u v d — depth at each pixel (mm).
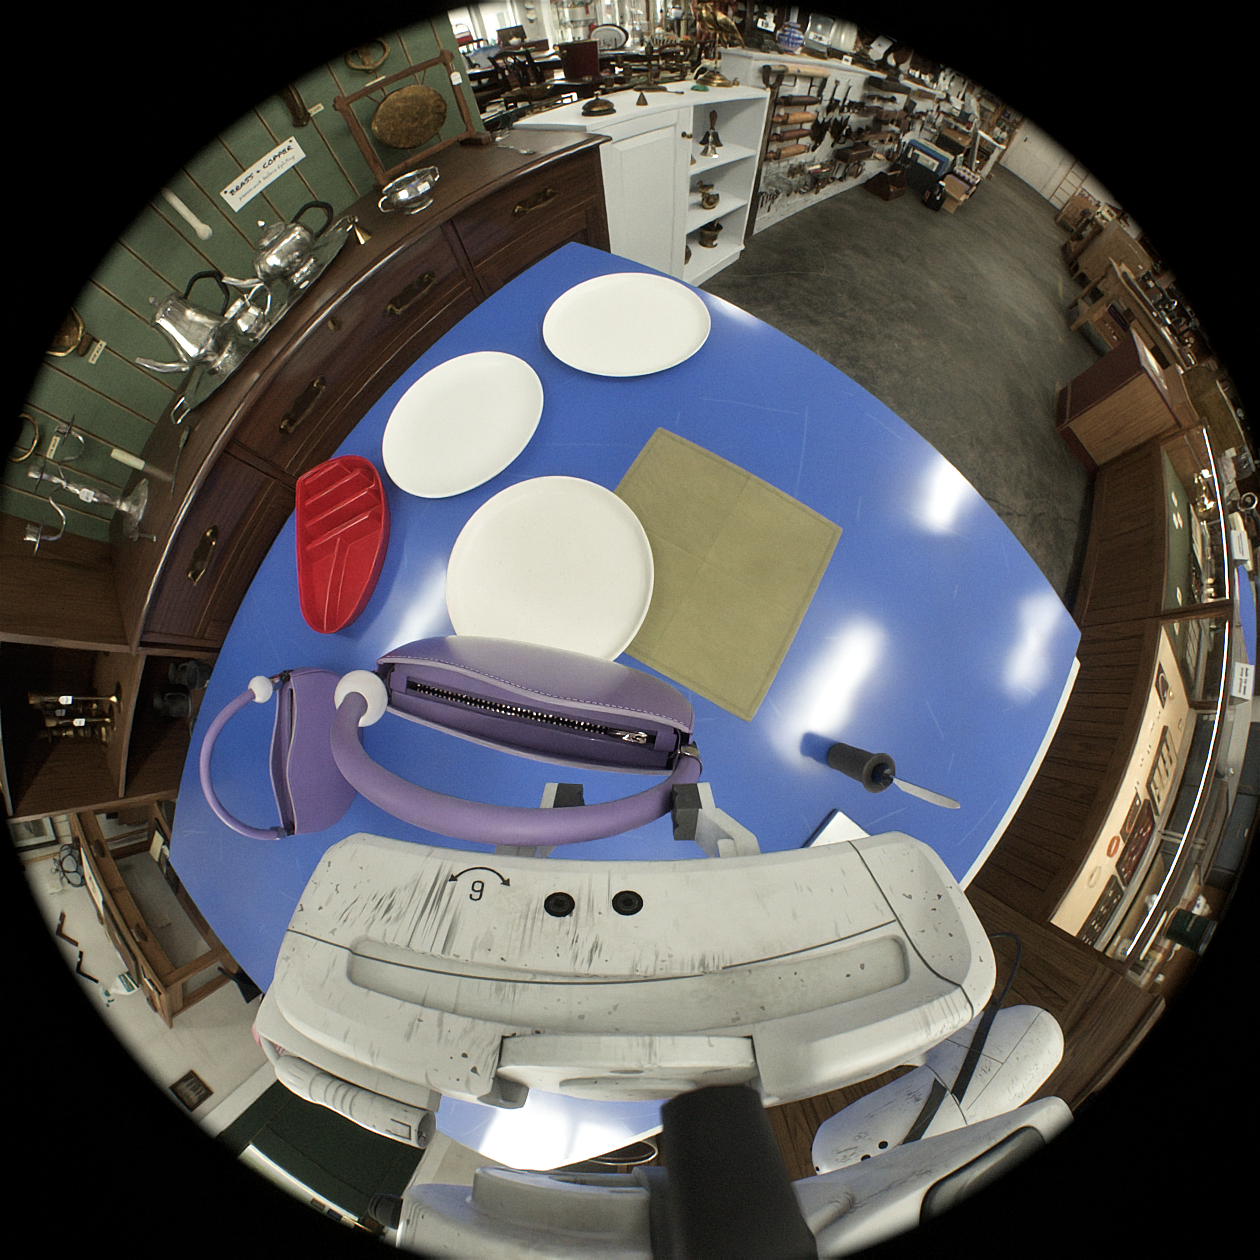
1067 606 1146
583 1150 419
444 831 106
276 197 261
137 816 1041
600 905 93
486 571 513
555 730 251
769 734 492
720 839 125
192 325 271
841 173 1205
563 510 515
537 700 249
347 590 524
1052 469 1201
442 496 511
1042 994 375
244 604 542
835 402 524
